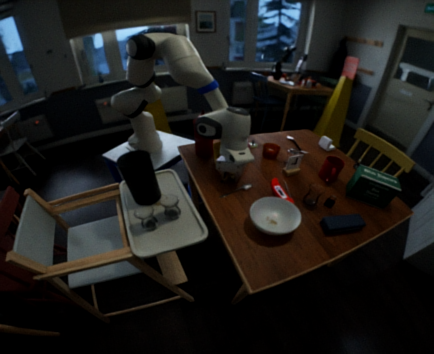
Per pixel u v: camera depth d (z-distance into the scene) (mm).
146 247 557
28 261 432
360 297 974
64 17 1225
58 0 1037
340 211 627
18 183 1843
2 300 906
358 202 656
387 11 1242
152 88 772
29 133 2107
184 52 473
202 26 1822
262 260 511
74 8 1185
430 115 1533
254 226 596
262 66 2609
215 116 575
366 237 541
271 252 528
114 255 544
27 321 839
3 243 813
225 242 559
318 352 763
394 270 1071
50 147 2473
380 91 2133
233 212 639
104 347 806
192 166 822
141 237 582
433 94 1412
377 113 2364
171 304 1032
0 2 750
